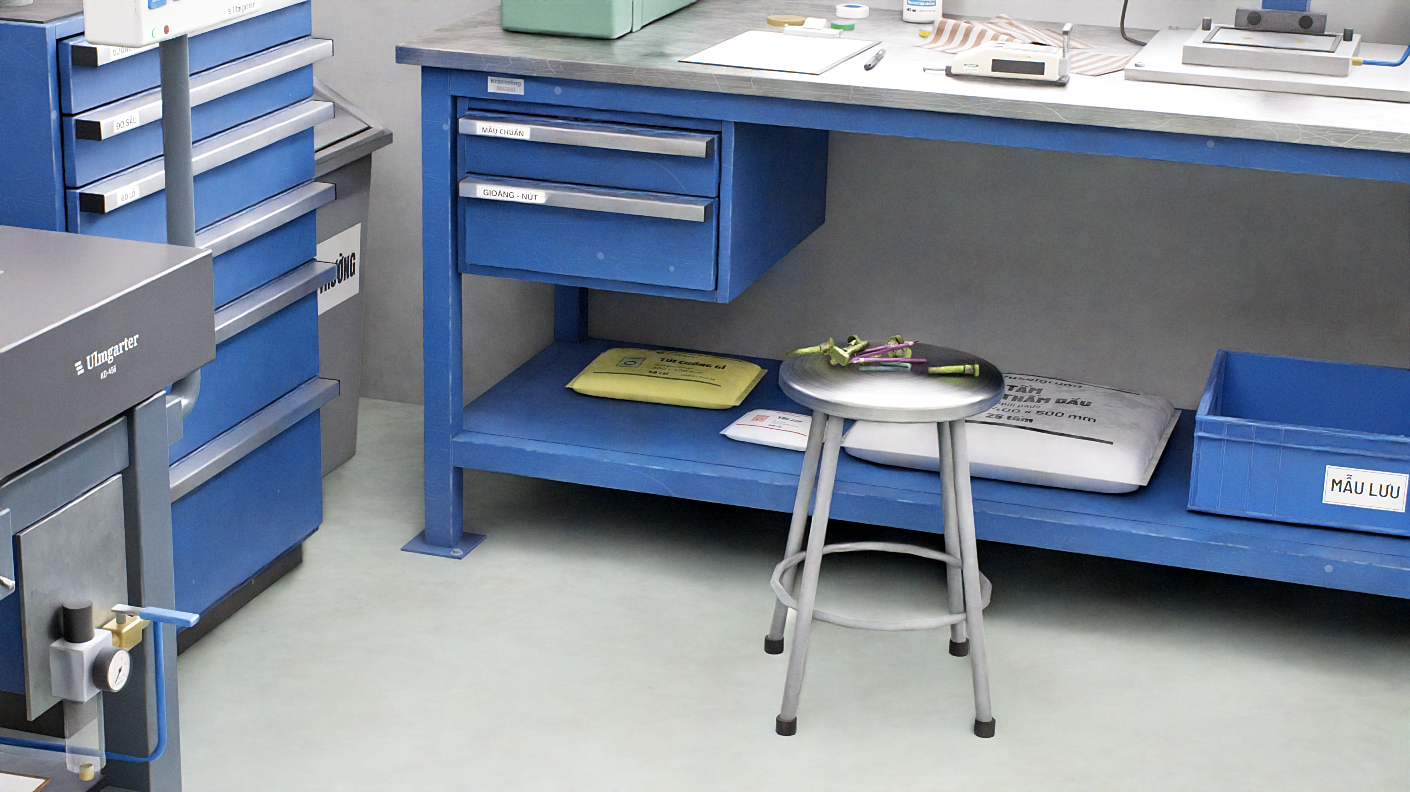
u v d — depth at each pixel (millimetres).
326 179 4306
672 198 3873
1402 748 3559
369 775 3396
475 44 3940
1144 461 3959
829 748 3510
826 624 3929
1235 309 4354
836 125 3763
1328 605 4057
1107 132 3637
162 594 2870
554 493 4460
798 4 4397
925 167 4456
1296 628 3963
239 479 3769
